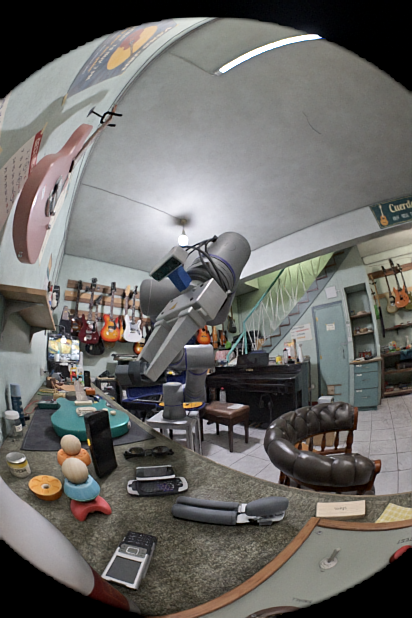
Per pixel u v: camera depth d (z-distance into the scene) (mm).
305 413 800
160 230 2450
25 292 392
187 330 264
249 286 4888
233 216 2253
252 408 2506
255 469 1324
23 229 224
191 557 102
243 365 2626
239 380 2368
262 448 1732
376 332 2235
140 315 3335
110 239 2464
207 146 1211
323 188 1593
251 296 5262
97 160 1128
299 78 376
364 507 111
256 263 3063
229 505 208
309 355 2889
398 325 2353
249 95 659
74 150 290
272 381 2025
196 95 673
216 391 2920
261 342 4000
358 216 1788
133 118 801
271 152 1243
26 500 94
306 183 1575
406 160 649
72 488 151
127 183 1530
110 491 240
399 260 2402
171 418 1326
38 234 331
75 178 1042
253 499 241
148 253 3025
